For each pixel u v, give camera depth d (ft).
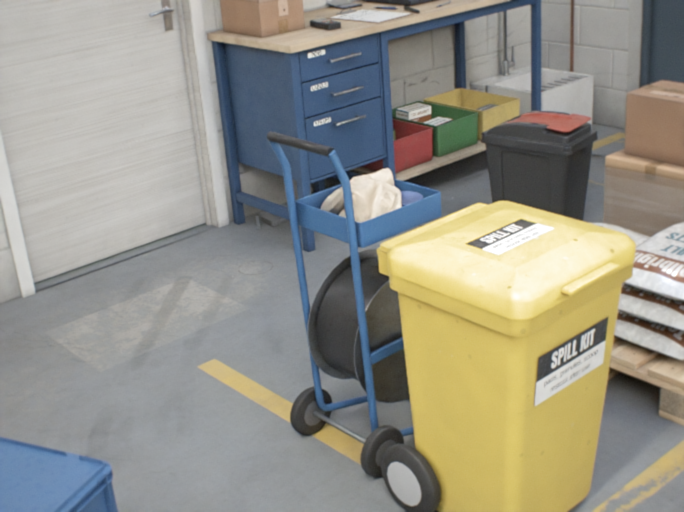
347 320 8.793
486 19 18.044
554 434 7.587
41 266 13.661
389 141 14.475
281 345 11.471
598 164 16.552
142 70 13.924
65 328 12.316
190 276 13.520
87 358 11.533
